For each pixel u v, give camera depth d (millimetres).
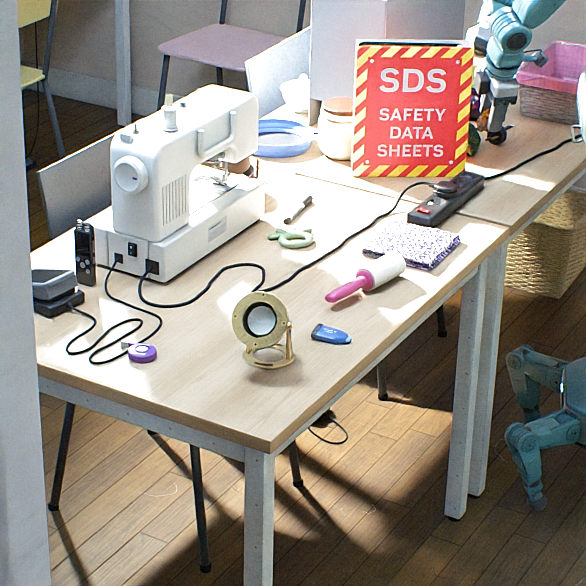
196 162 3078
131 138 2972
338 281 3097
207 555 3449
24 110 6009
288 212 3388
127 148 2978
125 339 2869
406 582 3442
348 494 3743
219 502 3702
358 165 3558
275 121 3801
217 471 3819
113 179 3022
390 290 3066
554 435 3573
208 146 3103
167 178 2998
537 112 3921
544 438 3561
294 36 4144
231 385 2729
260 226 3321
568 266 4651
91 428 3981
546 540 3590
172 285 3067
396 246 3208
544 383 3839
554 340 4447
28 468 1363
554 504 3720
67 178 3363
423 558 3521
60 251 3193
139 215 3024
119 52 5718
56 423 3999
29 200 5247
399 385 4206
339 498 3727
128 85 5785
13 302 1284
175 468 3827
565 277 4663
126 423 4006
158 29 5800
